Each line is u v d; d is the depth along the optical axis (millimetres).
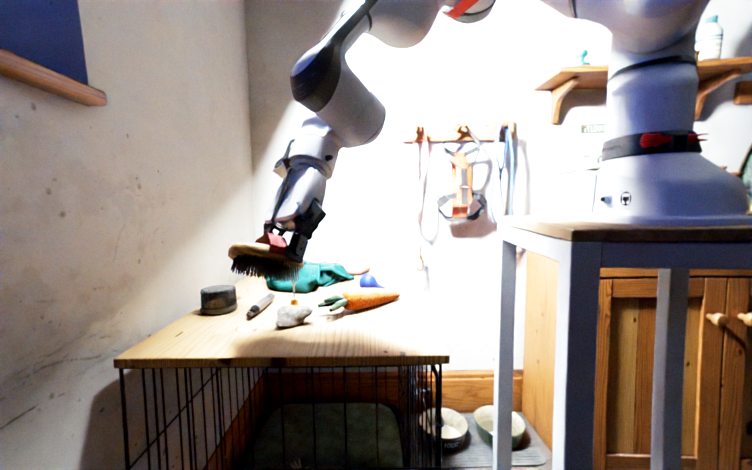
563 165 1326
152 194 704
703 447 982
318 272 1016
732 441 980
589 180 1035
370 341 614
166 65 763
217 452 959
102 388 566
